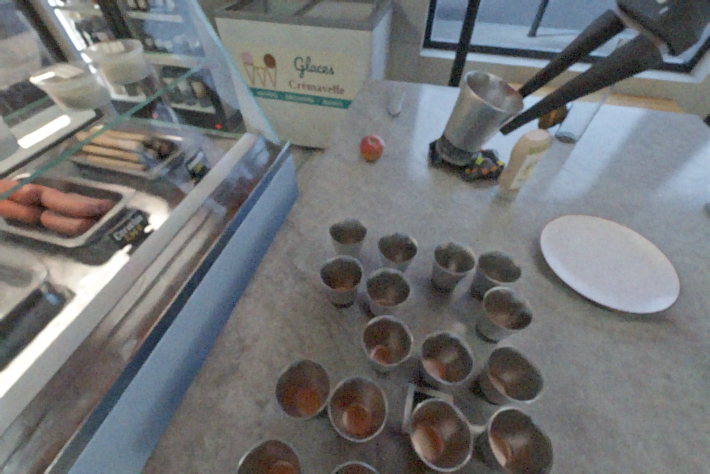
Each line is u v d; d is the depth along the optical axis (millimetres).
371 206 795
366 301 617
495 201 808
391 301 605
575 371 529
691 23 234
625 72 265
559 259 672
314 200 810
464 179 858
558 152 953
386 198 815
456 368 491
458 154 403
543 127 1016
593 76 282
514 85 2151
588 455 452
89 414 434
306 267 671
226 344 560
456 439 418
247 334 572
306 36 1777
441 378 516
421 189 839
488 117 346
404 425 477
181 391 630
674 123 1066
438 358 528
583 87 291
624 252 687
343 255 572
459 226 750
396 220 763
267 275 657
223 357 544
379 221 761
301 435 468
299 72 1946
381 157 935
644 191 834
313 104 2087
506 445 455
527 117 337
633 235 705
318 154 2383
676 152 953
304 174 2222
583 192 832
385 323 505
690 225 753
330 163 915
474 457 451
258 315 597
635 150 960
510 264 580
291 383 469
